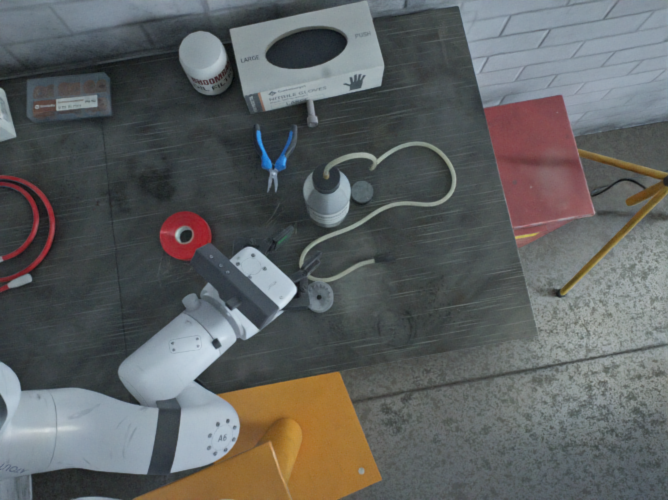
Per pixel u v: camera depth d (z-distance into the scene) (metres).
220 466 0.777
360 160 0.899
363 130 0.909
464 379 1.708
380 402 1.695
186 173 0.896
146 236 0.876
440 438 1.675
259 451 0.780
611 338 1.730
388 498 1.644
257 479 0.773
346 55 0.860
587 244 1.786
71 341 0.846
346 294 0.858
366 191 0.861
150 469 0.576
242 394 1.689
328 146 0.904
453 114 0.913
